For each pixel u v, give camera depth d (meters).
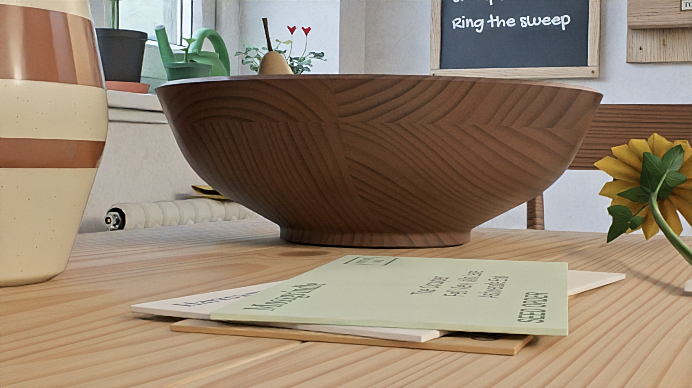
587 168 0.990
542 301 0.383
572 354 0.318
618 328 0.371
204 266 0.559
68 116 0.452
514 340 0.327
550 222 2.395
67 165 0.457
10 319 0.368
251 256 0.621
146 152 1.745
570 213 2.377
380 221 0.669
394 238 0.686
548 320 0.336
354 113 0.607
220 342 0.329
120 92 1.617
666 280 0.528
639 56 2.299
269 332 0.338
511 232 0.873
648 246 0.747
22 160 0.438
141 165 1.733
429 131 0.612
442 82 0.601
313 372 0.285
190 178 1.868
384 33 2.541
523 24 2.400
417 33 2.508
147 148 1.747
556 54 2.372
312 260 0.602
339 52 2.428
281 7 2.479
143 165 1.738
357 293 0.397
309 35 2.453
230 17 2.482
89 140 0.466
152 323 0.365
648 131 0.978
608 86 2.338
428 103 0.605
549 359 0.310
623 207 0.750
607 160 0.784
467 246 0.721
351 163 0.622
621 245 0.752
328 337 0.331
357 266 0.498
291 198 0.658
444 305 0.368
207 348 0.318
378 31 2.547
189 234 0.790
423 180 0.630
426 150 0.617
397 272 0.474
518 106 0.625
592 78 2.352
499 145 0.631
